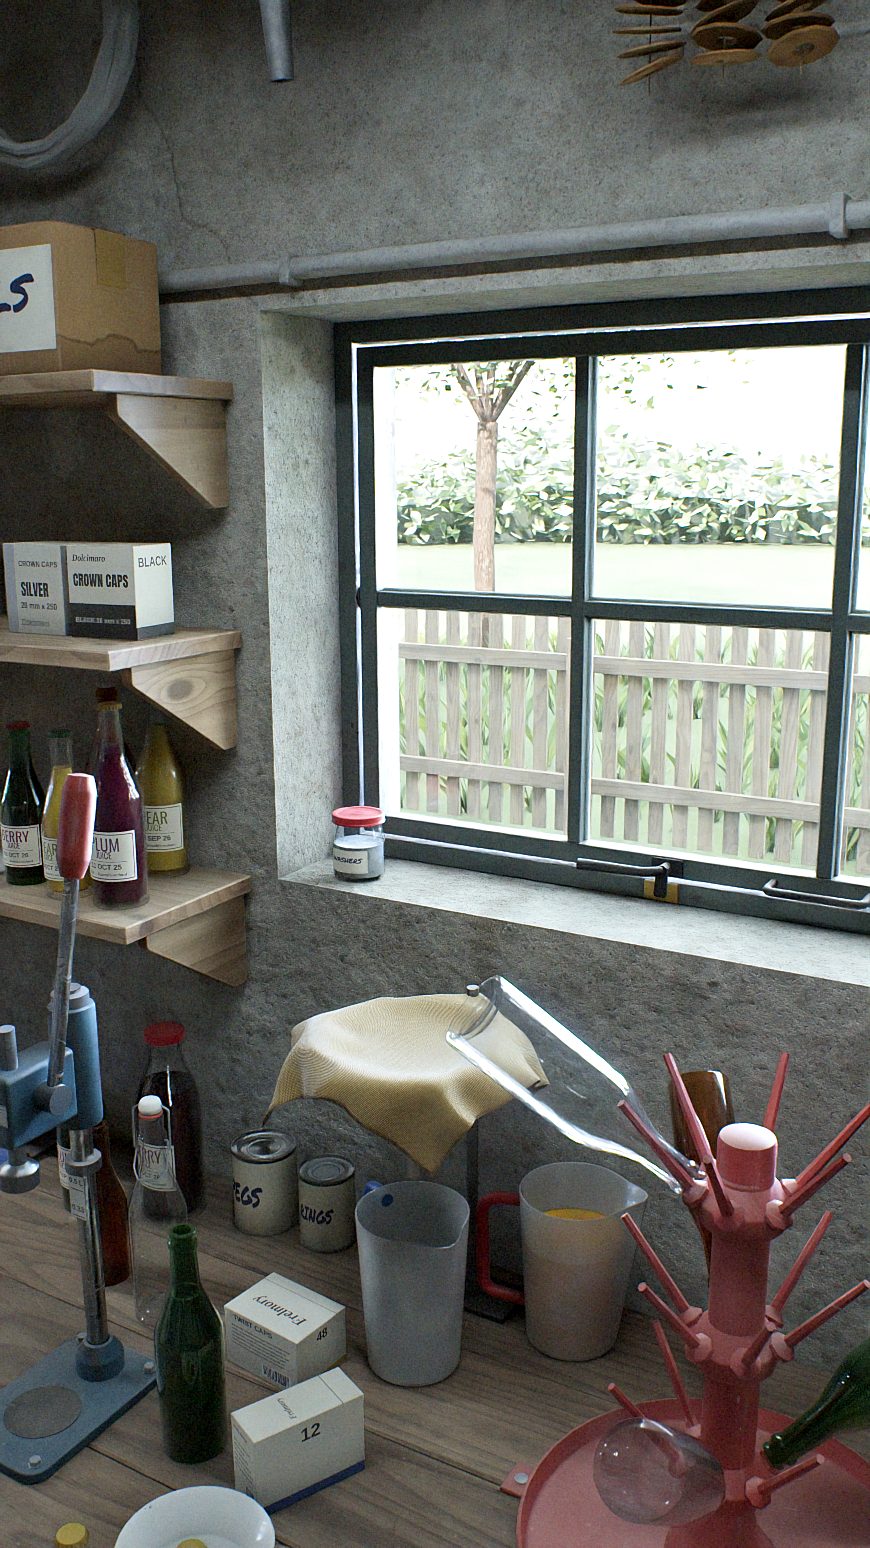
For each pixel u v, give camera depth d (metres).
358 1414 1.254
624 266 1.297
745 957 1.399
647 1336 1.473
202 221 1.541
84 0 1.564
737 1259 1.060
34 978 1.964
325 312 1.553
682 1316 1.116
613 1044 1.480
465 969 1.562
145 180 1.571
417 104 1.373
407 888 1.640
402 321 1.601
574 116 1.291
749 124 1.209
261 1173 1.655
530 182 1.328
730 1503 1.096
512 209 1.344
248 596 1.616
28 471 1.764
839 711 1.432
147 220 1.581
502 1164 1.591
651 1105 1.470
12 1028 1.238
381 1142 1.682
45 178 1.649
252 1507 1.179
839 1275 1.394
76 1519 1.207
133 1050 1.884
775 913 1.509
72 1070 1.291
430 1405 1.363
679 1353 1.443
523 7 1.294
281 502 1.601
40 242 1.383
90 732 1.801
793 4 1.081
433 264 1.381
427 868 1.724
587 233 1.283
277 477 1.589
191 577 1.656
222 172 1.513
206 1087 1.823
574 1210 1.502
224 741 1.642
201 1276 1.589
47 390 1.397
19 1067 1.246
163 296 1.591
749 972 1.379
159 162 1.555
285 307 1.506
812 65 1.171
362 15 1.384
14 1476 1.254
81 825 1.230
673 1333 1.477
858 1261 1.380
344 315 1.583
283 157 1.468
